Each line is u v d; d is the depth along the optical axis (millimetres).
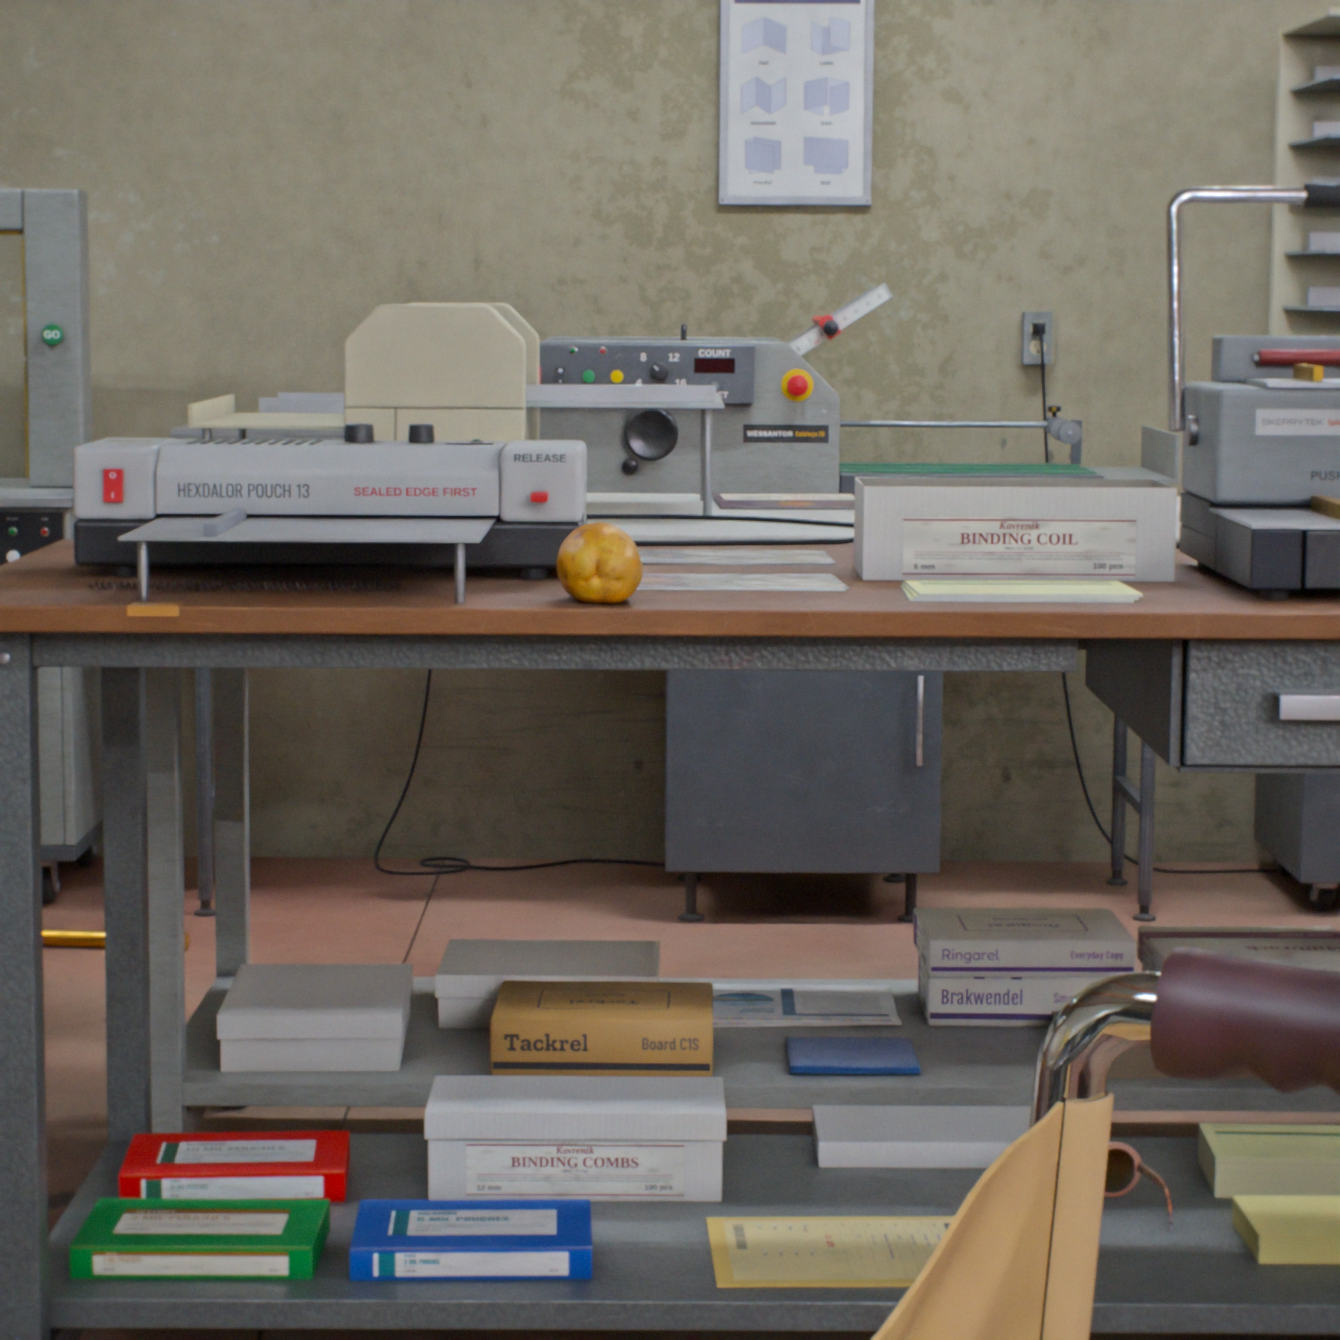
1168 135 6354
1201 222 6376
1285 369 3330
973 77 6338
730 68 6320
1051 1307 925
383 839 6446
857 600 2986
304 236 6374
